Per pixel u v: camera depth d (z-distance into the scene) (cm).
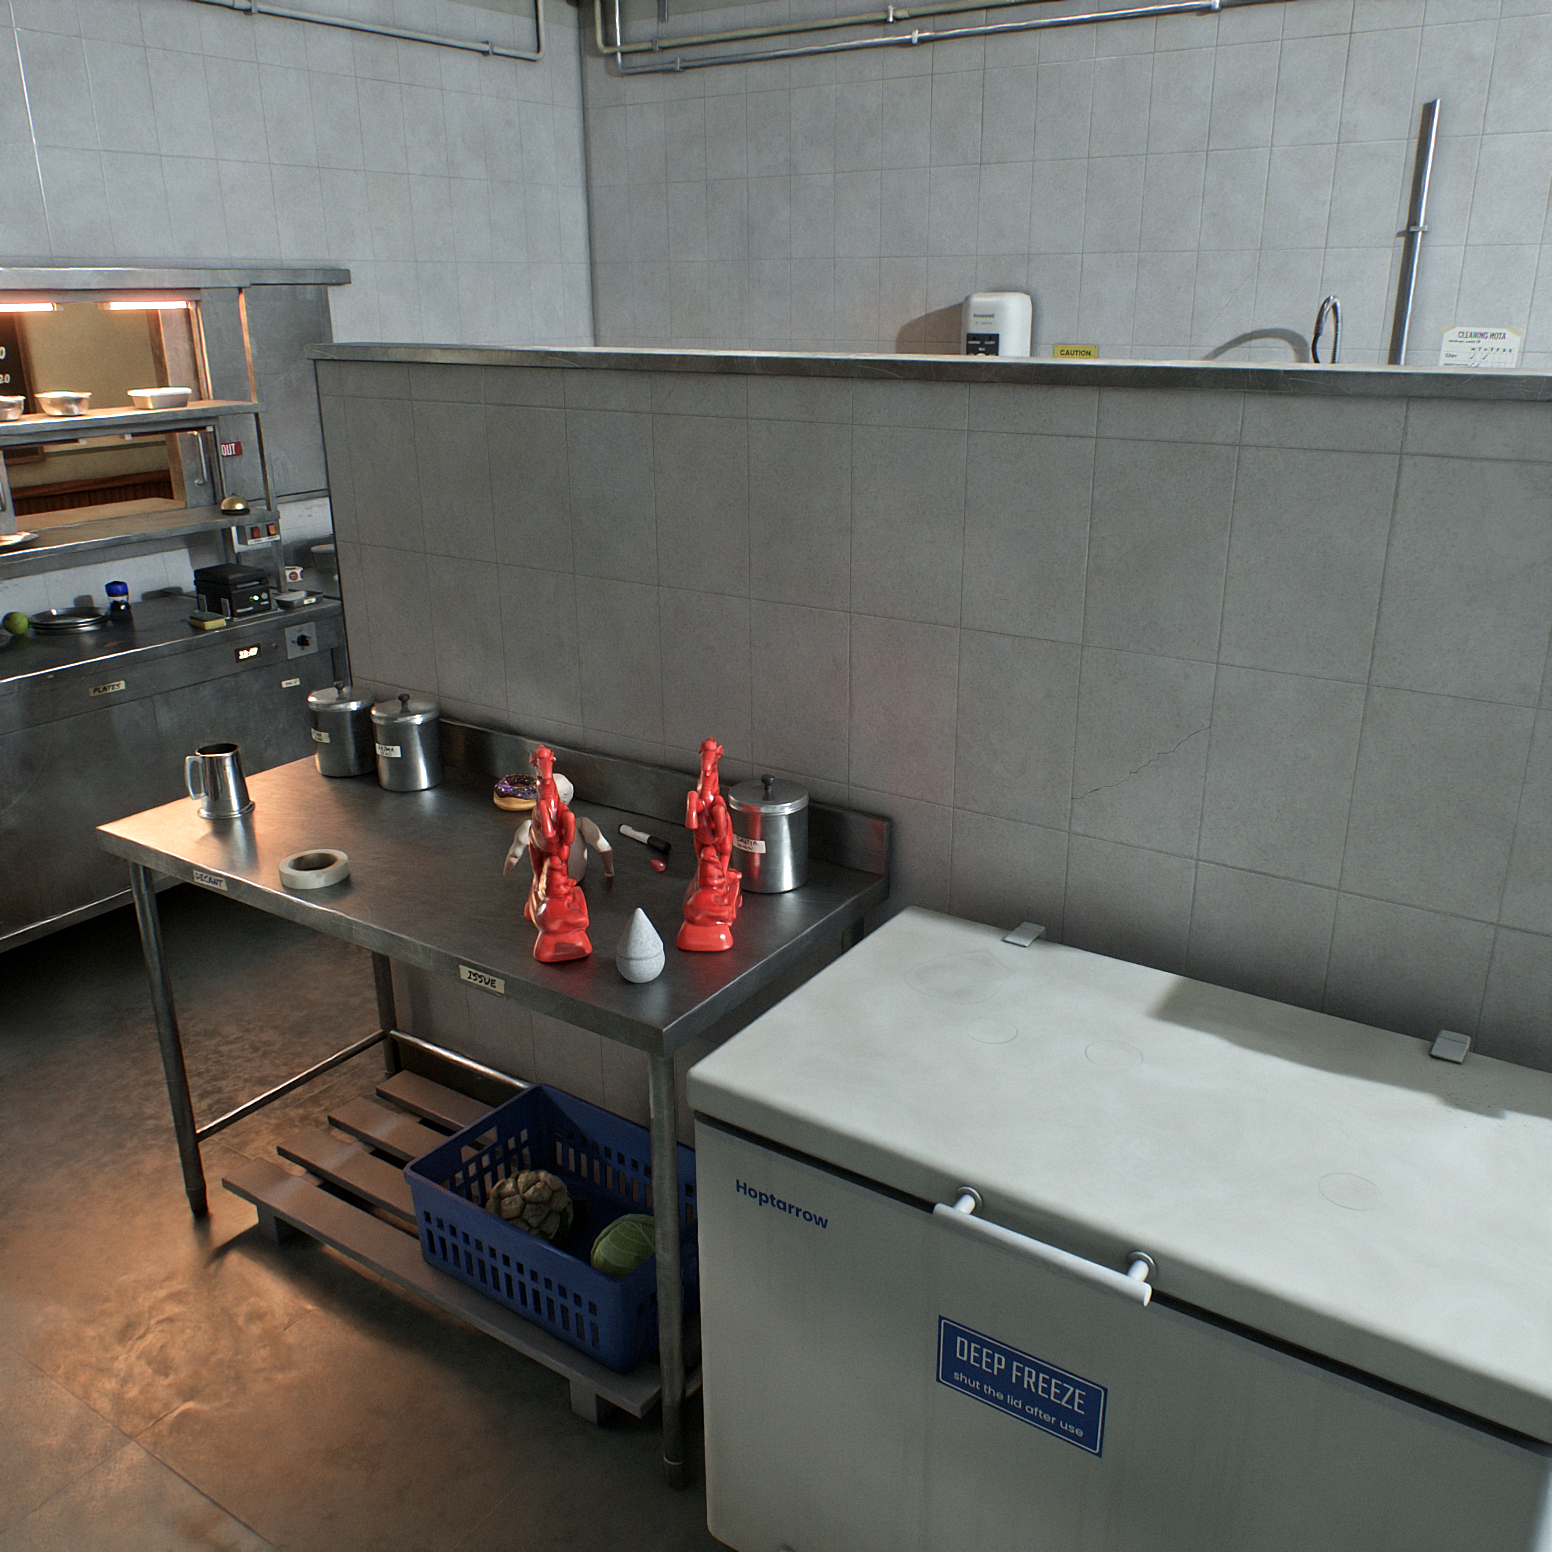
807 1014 188.2
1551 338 401.2
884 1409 172.6
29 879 371.0
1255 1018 186.2
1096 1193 150.7
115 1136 309.8
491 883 230.4
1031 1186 152.0
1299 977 198.3
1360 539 177.0
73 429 390.8
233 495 434.7
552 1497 216.5
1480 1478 129.8
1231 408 181.4
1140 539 193.3
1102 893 212.4
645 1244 239.1
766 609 233.1
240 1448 226.1
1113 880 210.7
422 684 288.6
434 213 514.5
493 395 254.3
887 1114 165.3
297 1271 266.7
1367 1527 138.2
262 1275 265.7
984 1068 174.9
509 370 250.4
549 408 247.6
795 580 228.1
